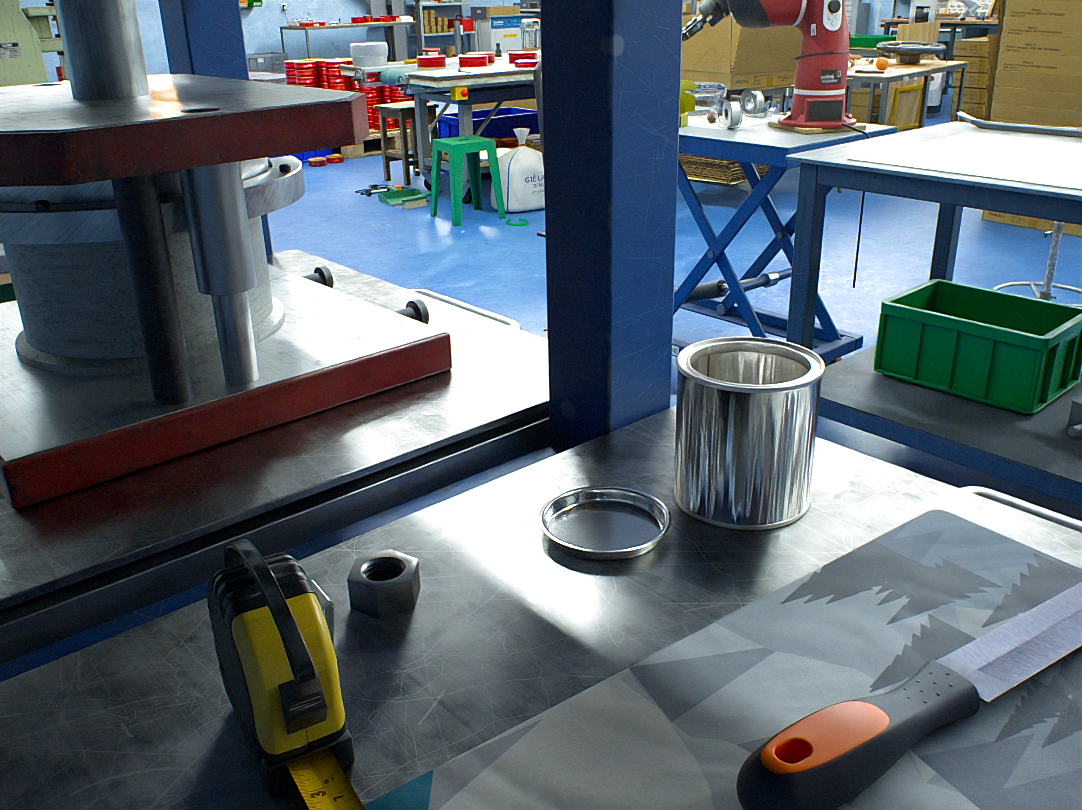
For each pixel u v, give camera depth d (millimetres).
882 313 2495
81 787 353
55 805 345
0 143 506
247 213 636
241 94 654
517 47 14873
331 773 346
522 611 447
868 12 13387
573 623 438
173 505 546
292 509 564
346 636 432
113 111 579
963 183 1987
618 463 582
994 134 2525
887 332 2511
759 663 404
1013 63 4749
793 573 470
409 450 605
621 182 569
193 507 544
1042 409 2340
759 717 375
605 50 537
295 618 340
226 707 391
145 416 586
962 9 9298
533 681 402
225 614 340
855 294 3951
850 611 436
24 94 698
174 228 604
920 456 2613
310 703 335
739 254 4560
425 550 497
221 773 358
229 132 563
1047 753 353
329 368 657
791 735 328
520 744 364
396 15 13795
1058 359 2345
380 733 376
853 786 325
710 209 5462
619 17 531
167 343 587
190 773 358
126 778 357
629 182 573
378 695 396
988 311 2570
